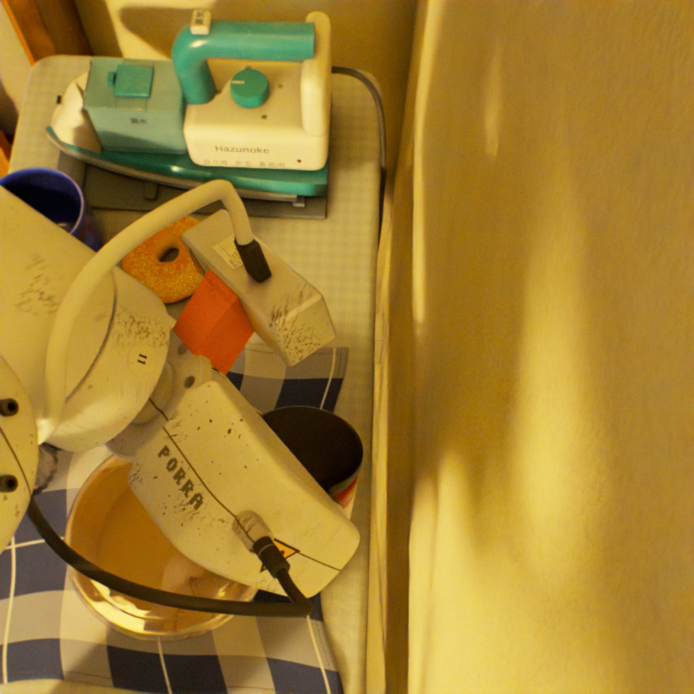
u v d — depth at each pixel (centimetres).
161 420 32.7
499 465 29.7
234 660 58.9
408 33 88.3
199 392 30.8
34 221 26.0
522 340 26.8
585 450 19.4
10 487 18.5
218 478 28.5
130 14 87.6
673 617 14.1
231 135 66.3
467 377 38.2
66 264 26.5
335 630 59.9
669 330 14.7
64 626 59.7
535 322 25.1
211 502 28.4
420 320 63.6
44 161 74.0
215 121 66.2
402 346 82.1
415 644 57.0
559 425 21.8
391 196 115.9
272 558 26.8
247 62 68.5
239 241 30.3
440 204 53.1
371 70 93.5
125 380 28.5
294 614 25.3
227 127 66.1
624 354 17.0
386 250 126.6
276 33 60.4
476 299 36.6
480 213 36.6
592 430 18.9
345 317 68.9
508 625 27.1
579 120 21.3
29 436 19.7
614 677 16.8
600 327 18.7
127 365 28.4
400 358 84.3
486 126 36.1
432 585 48.5
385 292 123.7
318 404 65.9
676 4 15.2
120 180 73.0
